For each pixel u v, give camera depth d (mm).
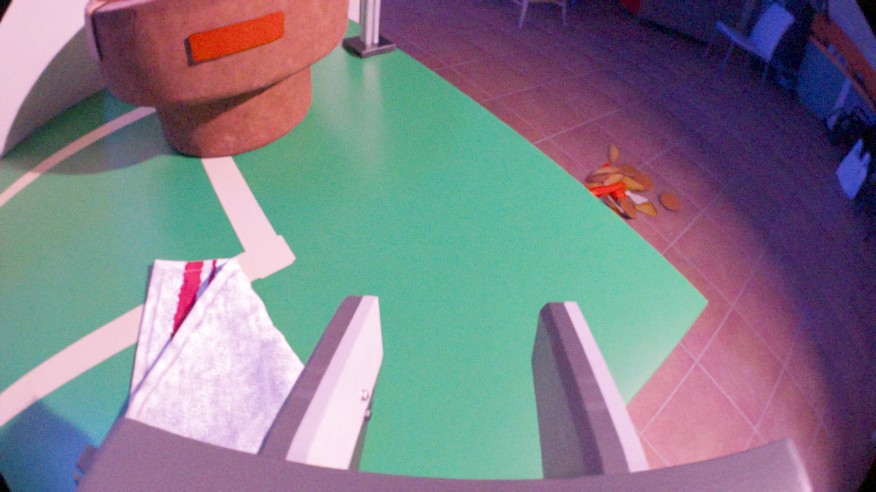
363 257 352
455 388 289
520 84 2112
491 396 288
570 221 406
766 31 2395
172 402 237
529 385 296
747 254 1533
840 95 2792
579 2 3424
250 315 288
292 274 333
